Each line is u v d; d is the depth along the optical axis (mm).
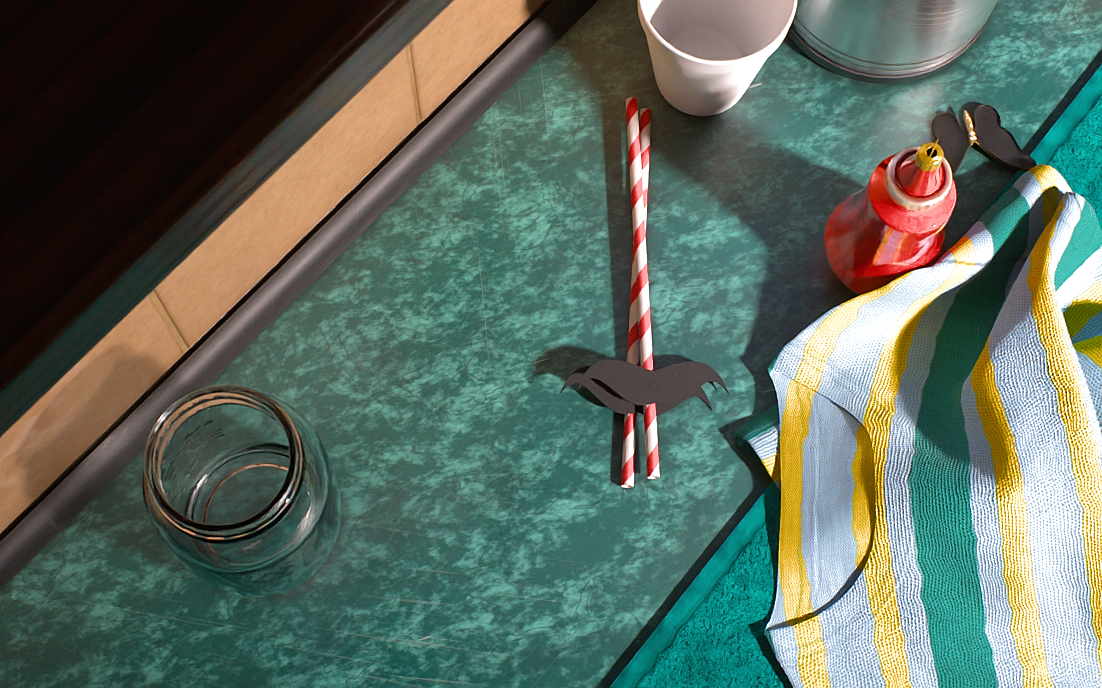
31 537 951
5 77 332
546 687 937
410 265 1006
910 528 923
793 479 953
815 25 1003
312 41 333
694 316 996
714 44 1038
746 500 966
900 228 905
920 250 930
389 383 986
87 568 957
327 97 341
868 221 922
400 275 1004
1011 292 957
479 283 1002
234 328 981
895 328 982
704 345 991
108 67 332
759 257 1006
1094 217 992
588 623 947
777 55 1042
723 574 950
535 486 969
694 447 974
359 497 967
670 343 992
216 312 969
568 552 958
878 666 933
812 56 1034
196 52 333
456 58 988
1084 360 955
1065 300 987
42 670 941
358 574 955
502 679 939
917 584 932
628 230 1011
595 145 1026
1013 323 943
